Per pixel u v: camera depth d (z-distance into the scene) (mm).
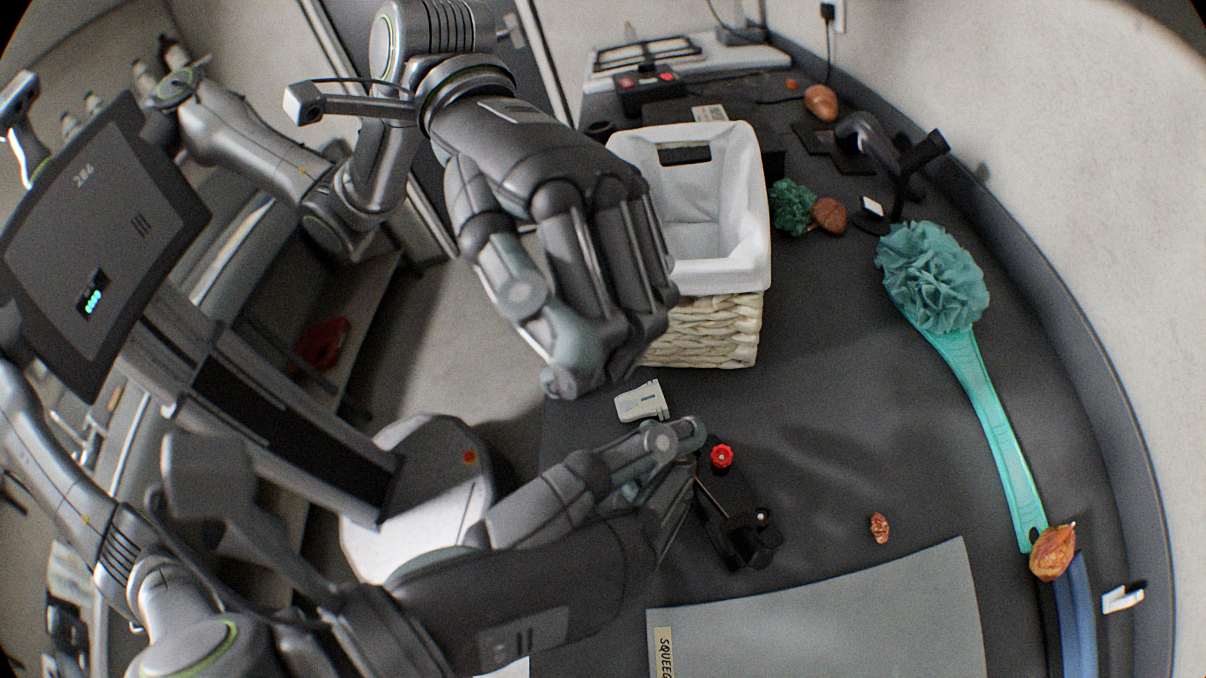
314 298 1901
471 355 1649
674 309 312
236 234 1272
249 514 73
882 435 293
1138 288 140
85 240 190
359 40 1153
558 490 163
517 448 1338
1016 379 273
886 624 203
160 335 430
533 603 135
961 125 363
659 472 208
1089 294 213
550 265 154
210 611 106
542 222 151
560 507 158
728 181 388
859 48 539
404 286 2108
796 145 578
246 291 991
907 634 192
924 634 187
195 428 504
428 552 139
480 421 1439
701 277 262
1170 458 93
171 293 451
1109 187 151
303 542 1274
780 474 301
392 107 185
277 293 1634
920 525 241
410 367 1702
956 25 278
